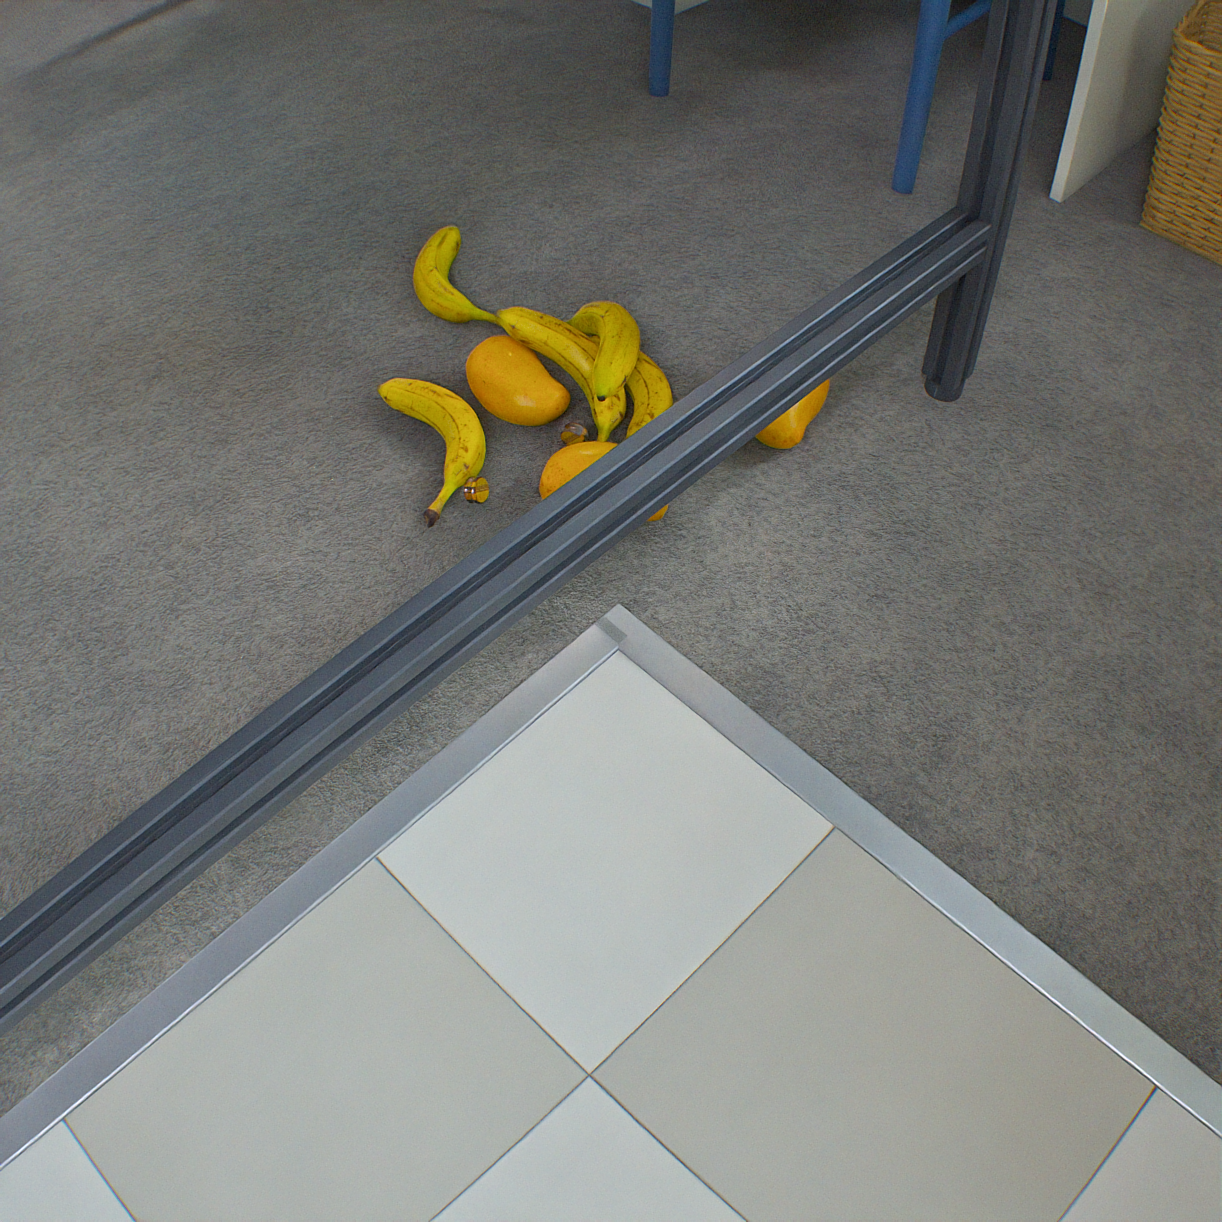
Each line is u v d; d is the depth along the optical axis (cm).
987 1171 66.5
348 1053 72.8
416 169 133.9
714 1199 66.6
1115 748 84.7
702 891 79.4
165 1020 73.7
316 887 79.8
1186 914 76.1
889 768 84.5
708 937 77.3
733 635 92.1
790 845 81.2
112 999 74.8
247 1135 69.3
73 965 57.0
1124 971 74.0
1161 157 116.6
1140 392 108.1
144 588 96.6
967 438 104.4
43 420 110.3
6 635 94.0
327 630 93.4
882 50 151.5
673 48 151.6
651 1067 72.0
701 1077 71.5
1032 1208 64.7
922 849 80.2
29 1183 66.3
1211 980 72.9
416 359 112.7
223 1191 66.9
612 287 118.4
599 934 77.7
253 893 79.8
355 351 113.8
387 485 102.7
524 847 81.7
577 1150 68.8
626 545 97.8
